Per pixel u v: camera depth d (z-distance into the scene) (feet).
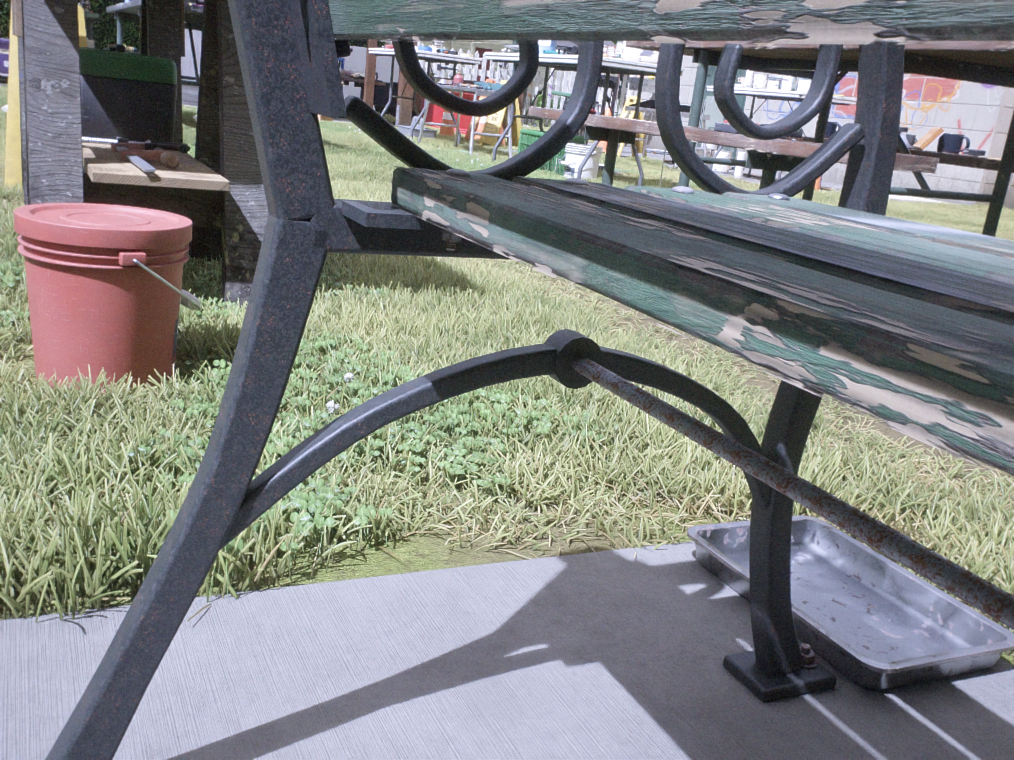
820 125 13.071
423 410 4.949
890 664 2.894
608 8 0.899
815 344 0.909
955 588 1.353
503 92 2.029
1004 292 1.164
